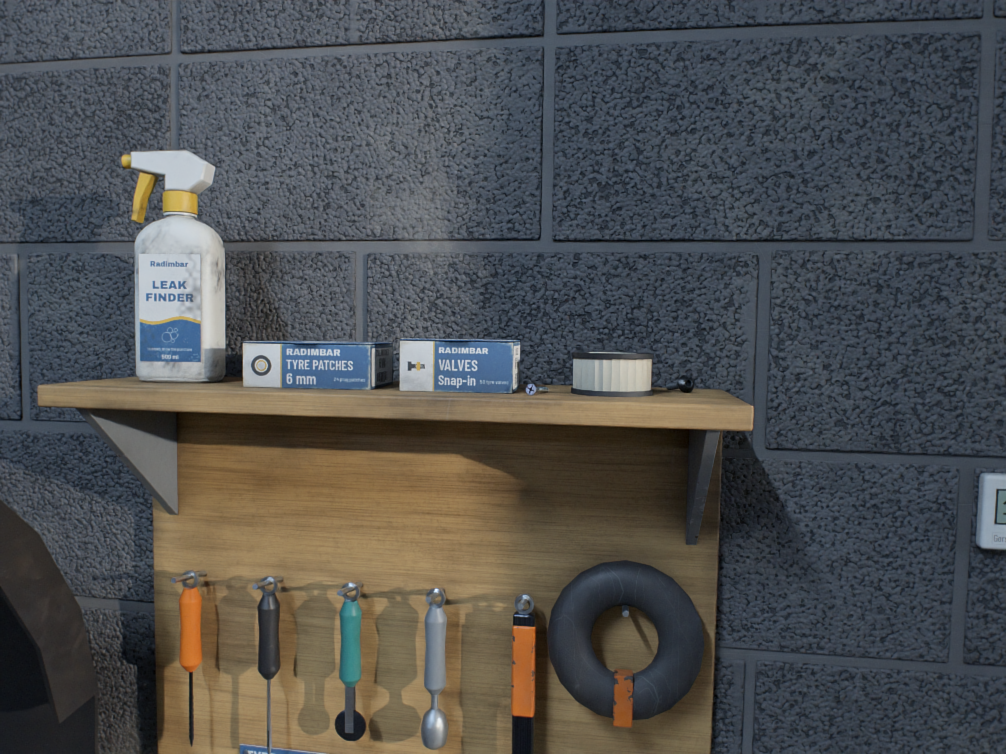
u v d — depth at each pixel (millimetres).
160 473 856
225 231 885
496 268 838
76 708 818
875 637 799
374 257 859
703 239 802
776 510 808
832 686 807
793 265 789
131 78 894
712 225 799
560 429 816
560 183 821
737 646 822
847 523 797
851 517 796
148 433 832
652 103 801
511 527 830
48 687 780
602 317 823
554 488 820
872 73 766
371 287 861
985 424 768
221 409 683
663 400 648
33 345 935
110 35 895
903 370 778
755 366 805
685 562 803
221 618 891
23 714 868
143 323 757
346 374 713
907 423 780
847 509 796
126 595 935
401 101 844
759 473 808
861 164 772
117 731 949
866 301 779
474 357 696
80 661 824
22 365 943
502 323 840
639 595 775
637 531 809
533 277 832
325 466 860
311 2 853
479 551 837
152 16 885
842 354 786
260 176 875
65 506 941
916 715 795
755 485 810
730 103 789
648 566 787
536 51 818
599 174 814
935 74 756
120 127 900
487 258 839
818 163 779
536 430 820
